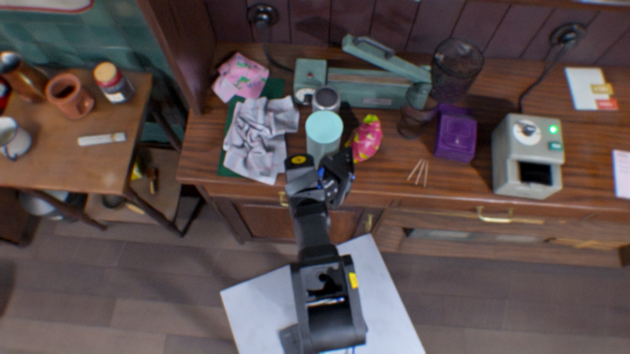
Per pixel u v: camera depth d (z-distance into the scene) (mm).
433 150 1069
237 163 1054
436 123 1098
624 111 1104
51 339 1751
